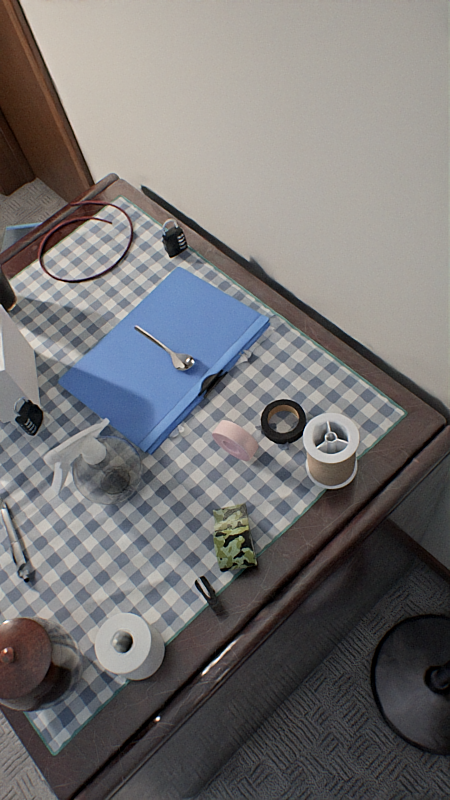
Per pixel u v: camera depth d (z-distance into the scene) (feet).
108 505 3.296
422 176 2.399
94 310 3.911
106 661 2.693
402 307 3.096
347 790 4.699
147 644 2.702
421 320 3.048
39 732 2.837
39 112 6.493
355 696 4.979
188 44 2.968
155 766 3.019
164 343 3.701
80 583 3.124
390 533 3.549
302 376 3.485
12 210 8.096
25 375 3.526
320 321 3.873
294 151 2.905
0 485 3.439
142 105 3.730
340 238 3.099
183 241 3.960
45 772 2.764
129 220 4.199
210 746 3.814
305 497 3.166
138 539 3.188
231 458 3.320
